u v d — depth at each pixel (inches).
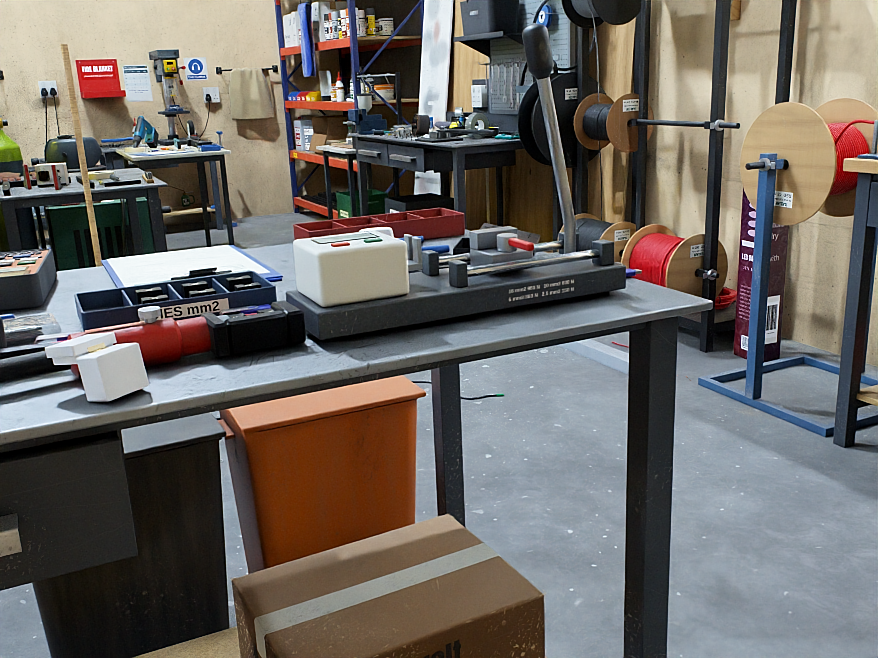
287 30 302.83
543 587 82.94
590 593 81.69
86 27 284.10
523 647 52.72
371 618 50.79
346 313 38.76
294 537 72.26
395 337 39.70
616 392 131.81
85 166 133.31
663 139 174.36
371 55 296.38
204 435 66.35
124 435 66.99
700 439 114.07
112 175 151.25
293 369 35.90
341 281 38.93
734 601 79.61
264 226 298.36
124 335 36.00
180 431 67.27
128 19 288.79
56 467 32.83
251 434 68.34
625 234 162.94
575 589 82.41
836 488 99.65
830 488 99.71
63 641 65.93
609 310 42.58
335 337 38.84
